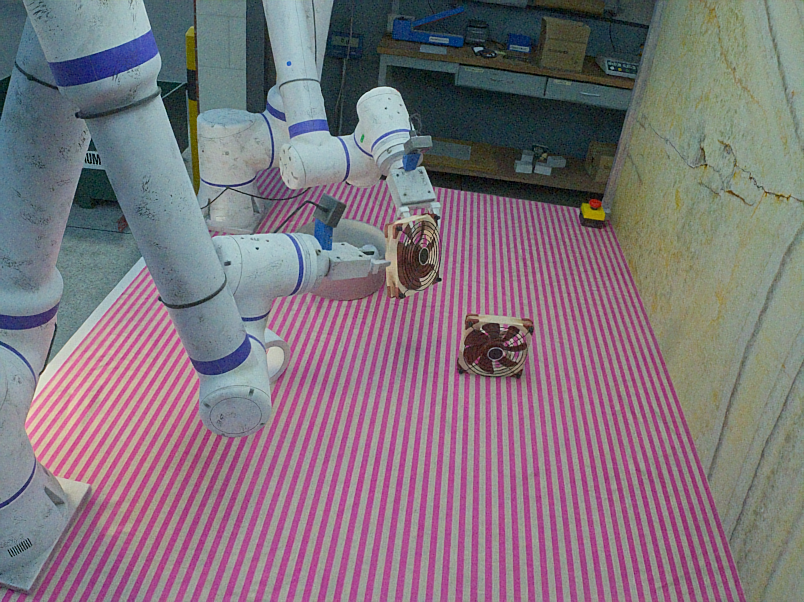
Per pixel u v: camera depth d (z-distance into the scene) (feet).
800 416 2.852
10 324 2.683
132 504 3.113
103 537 2.920
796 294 3.052
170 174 2.195
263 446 3.577
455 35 11.433
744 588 3.032
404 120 4.120
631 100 6.218
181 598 2.718
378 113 4.111
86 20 1.766
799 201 3.124
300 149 4.175
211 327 2.558
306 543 3.067
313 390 4.027
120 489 3.181
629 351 4.766
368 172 4.496
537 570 3.071
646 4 11.938
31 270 2.658
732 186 3.951
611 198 6.757
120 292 4.689
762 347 3.320
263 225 5.814
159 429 3.578
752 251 3.583
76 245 9.739
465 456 3.692
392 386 4.147
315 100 4.249
